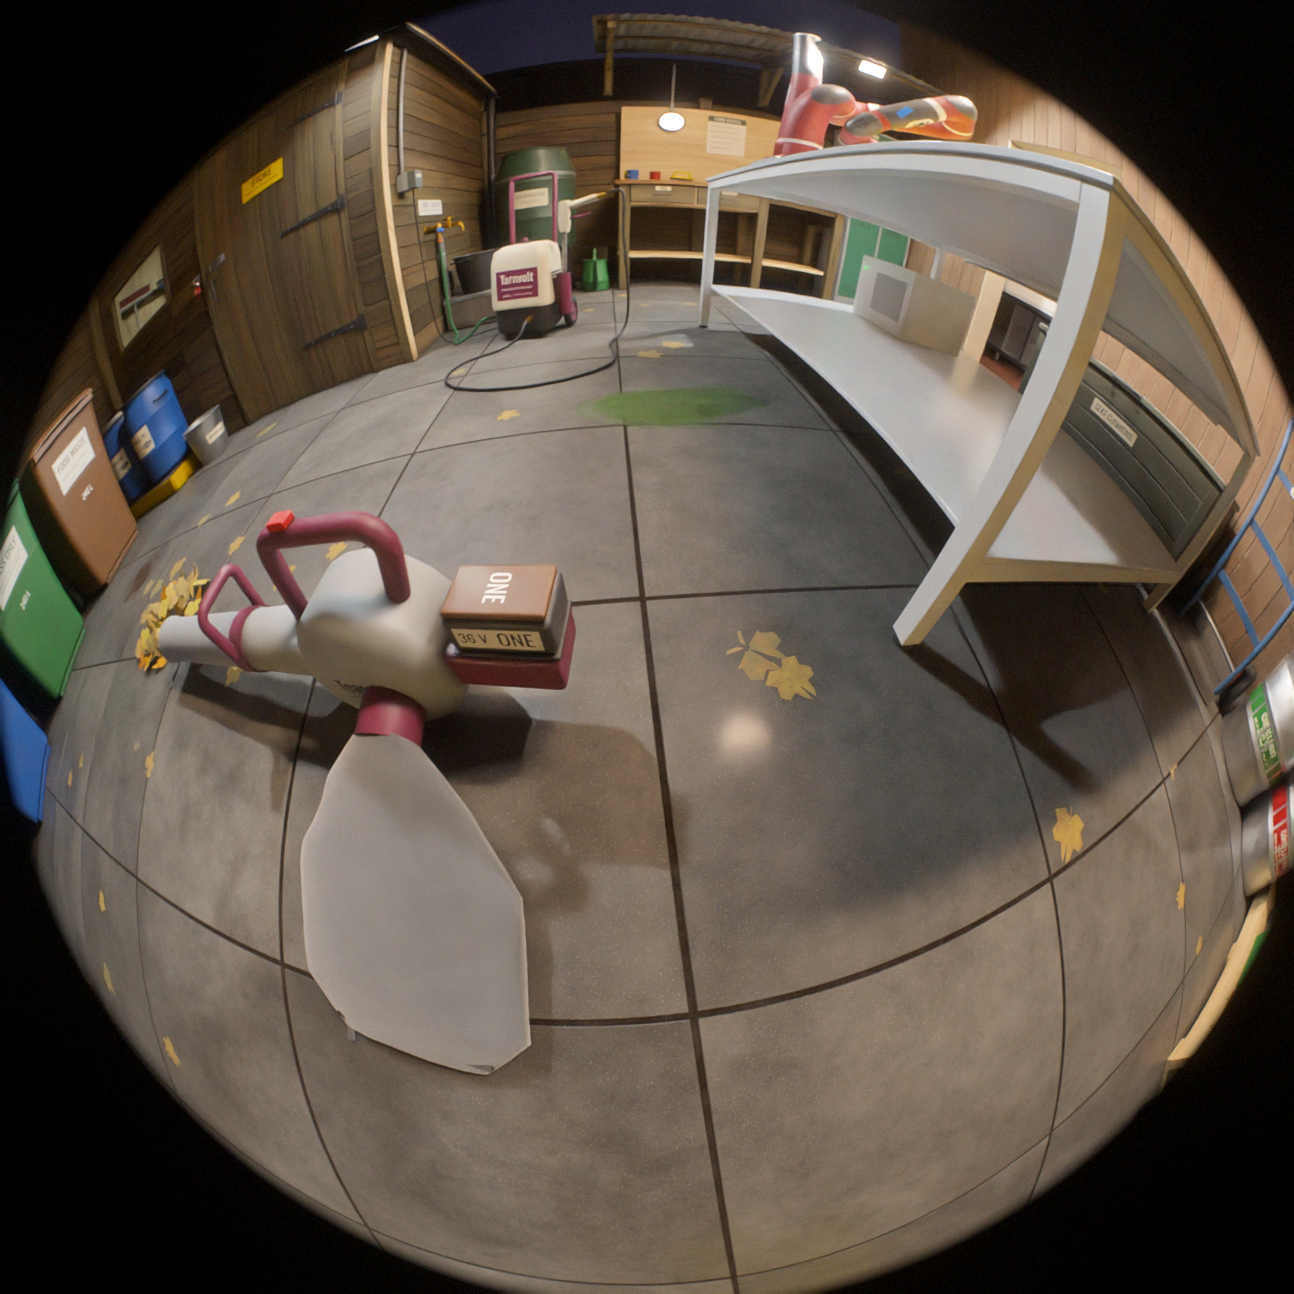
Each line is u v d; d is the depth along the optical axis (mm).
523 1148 227
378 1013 276
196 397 1094
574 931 425
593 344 1498
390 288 1193
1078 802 488
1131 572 557
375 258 1039
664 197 1765
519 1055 320
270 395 1366
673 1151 243
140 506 1023
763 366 1393
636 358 1382
